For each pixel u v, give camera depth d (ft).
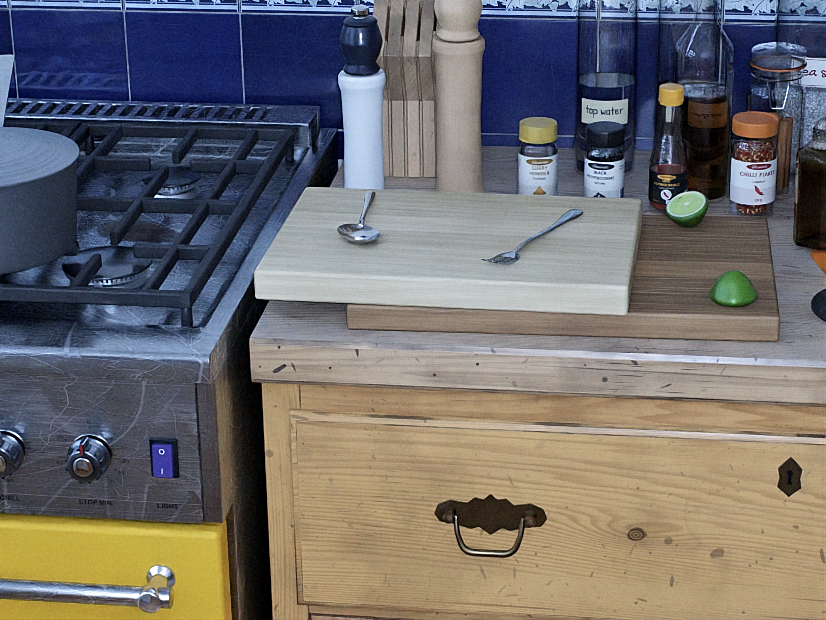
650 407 6.865
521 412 6.936
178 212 7.617
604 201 7.462
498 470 6.935
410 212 7.388
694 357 6.683
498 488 6.961
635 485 6.887
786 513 6.850
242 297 6.989
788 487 6.802
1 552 6.959
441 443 6.926
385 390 6.975
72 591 6.790
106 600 6.777
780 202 8.006
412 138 8.284
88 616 7.007
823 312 6.917
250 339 6.876
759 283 6.997
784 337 6.805
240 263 7.280
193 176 8.065
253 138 8.306
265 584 7.550
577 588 7.064
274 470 7.147
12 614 7.046
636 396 6.760
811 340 6.779
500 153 8.611
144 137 8.558
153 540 6.860
